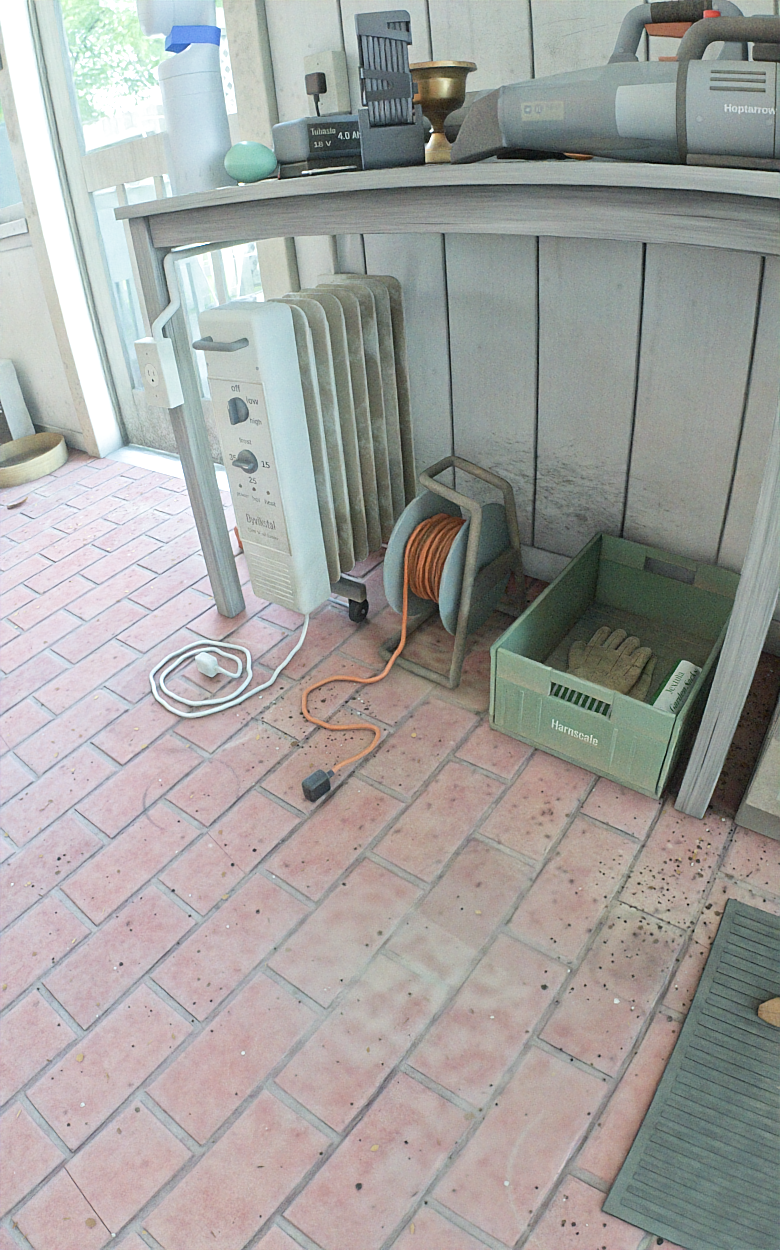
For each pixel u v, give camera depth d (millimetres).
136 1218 552
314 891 880
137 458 2197
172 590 1517
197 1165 599
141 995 768
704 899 802
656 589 1209
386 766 1051
